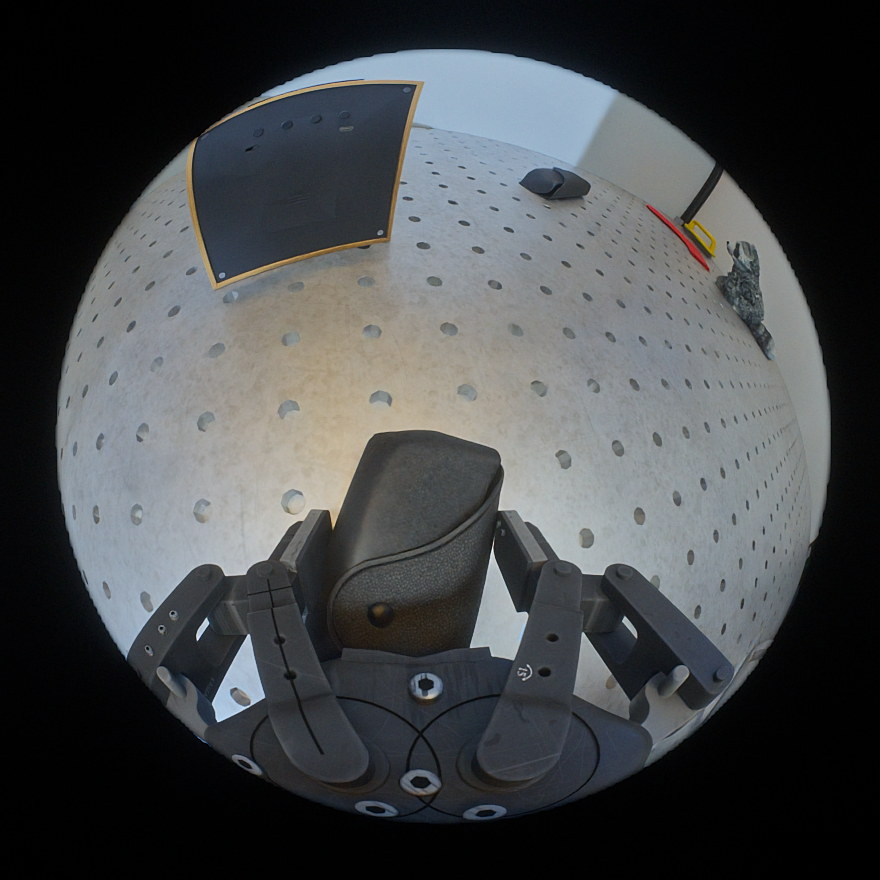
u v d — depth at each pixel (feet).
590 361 0.728
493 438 0.574
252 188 0.401
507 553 0.344
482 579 0.351
